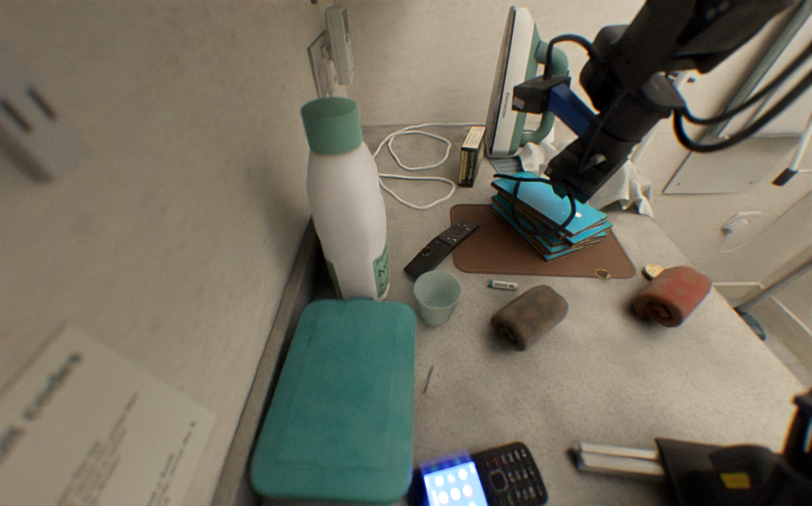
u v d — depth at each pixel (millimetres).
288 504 282
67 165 132
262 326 329
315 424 261
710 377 354
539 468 297
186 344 217
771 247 1241
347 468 240
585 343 387
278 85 380
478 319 416
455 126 853
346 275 375
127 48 174
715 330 396
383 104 835
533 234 451
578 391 346
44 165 124
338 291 409
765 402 334
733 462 237
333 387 283
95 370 152
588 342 388
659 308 380
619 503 277
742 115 800
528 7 682
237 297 282
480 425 324
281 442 253
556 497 281
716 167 961
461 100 827
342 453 246
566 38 345
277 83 377
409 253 507
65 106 142
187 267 219
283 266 387
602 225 488
